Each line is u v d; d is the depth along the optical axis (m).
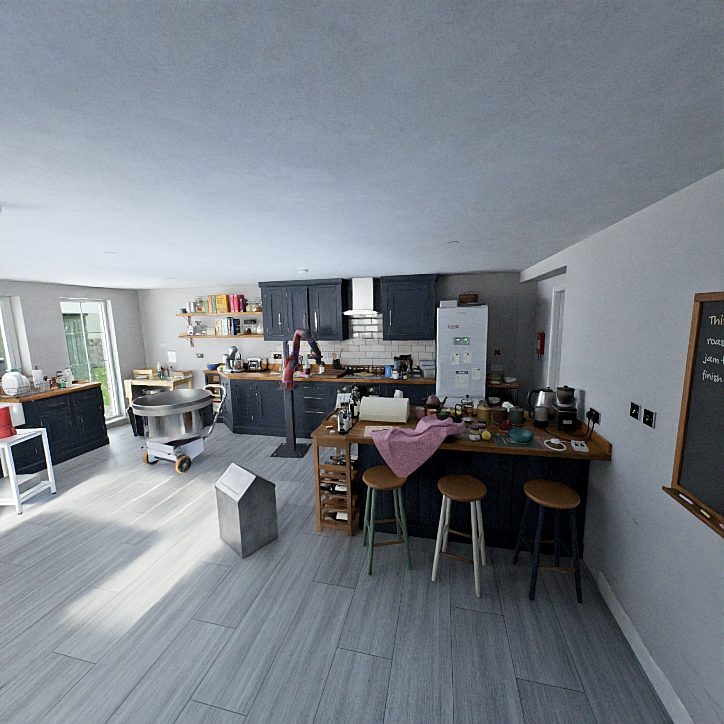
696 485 1.319
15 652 1.785
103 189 1.299
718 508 1.214
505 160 1.124
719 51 0.664
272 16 0.565
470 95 0.782
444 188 1.366
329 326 4.778
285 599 2.082
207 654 1.753
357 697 1.542
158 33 0.594
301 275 4.232
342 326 4.748
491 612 1.962
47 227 1.811
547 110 0.847
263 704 1.522
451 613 1.961
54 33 0.589
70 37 0.598
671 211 1.498
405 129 0.921
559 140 0.999
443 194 1.435
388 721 1.448
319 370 5.147
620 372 1.907
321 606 2.027
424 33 0.606
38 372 4.295
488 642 1.785
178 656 1.746
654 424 1.594
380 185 1.319
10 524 2.913
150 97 0.765
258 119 0.859
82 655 1.762
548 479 2.352
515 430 2.288
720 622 1.211
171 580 2.253
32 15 0.553
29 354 4.320
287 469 3.843
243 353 5.542
